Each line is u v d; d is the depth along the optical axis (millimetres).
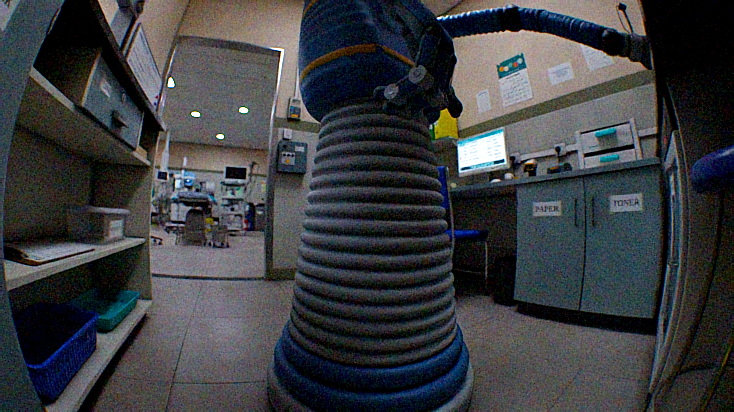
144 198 994
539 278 1059
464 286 1853
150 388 467
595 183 840
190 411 436
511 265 1310
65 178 625
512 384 567
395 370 431
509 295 1294
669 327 211
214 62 3577
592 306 764
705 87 151
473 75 2244
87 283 755
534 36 1593
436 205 599
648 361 341
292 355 511
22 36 119
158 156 7468
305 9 662
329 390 426
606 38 416
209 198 4208
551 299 972
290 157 2144
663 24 148
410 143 590
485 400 525
